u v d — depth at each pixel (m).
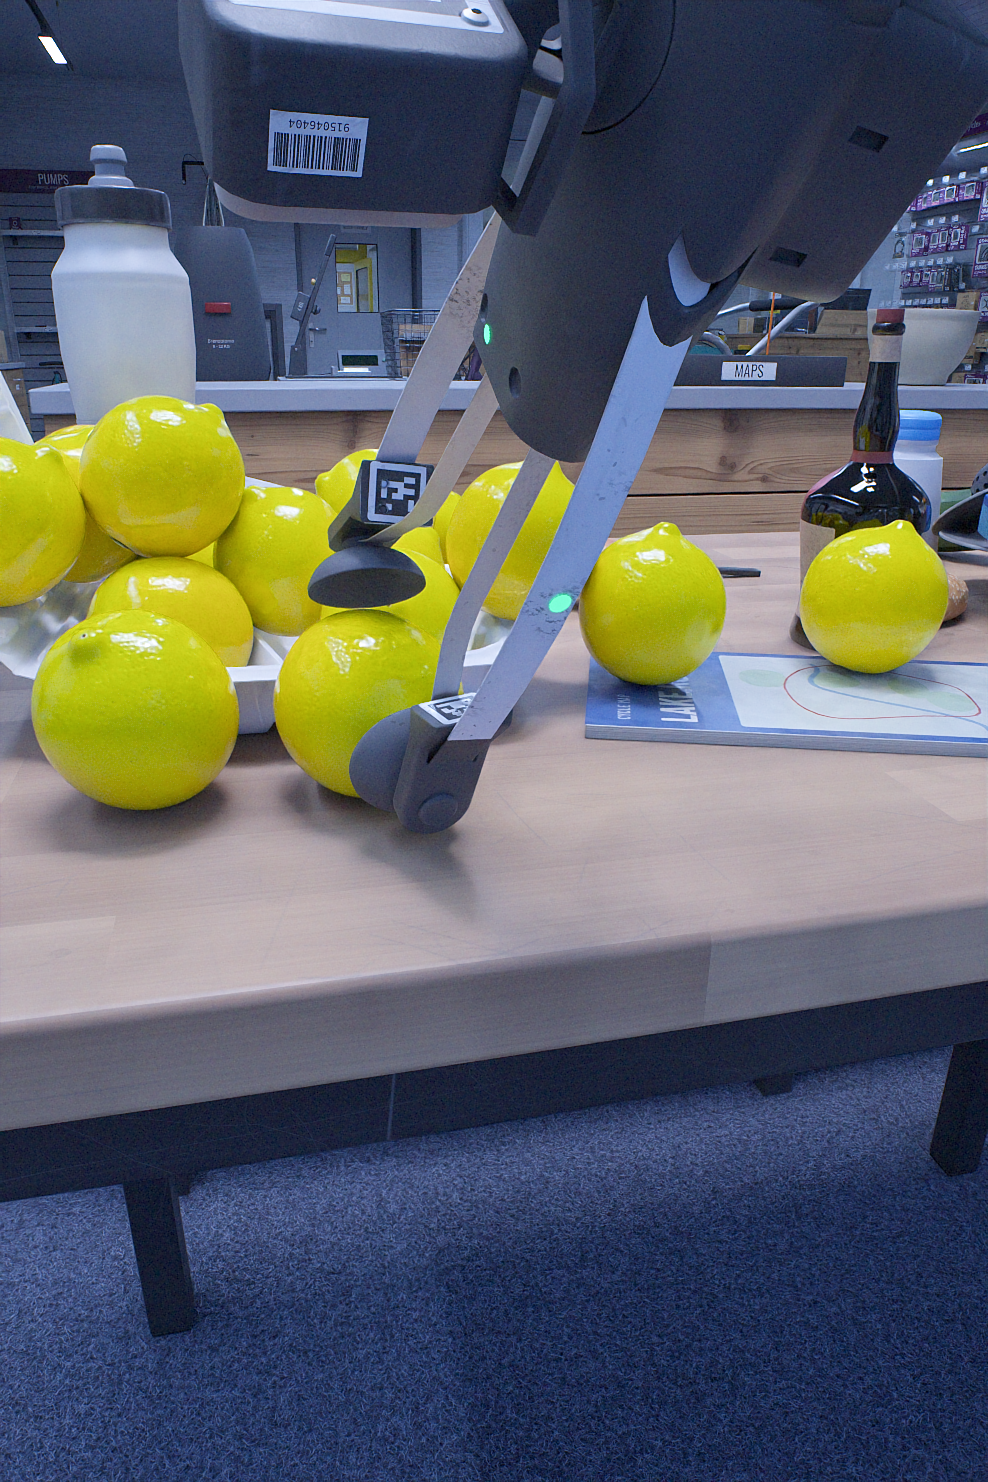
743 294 16.555
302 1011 0.242
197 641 0.314
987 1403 0.882
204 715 0.305
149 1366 0.912
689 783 0.354
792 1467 0.831
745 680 0.445
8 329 7.919
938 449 1.425
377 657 0.306
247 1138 0.288
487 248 0.244
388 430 0.298
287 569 0.415
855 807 0.336
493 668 0.241
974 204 7.765
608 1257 1.030
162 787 0.307
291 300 8.333
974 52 0.168
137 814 0.327
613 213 0.174
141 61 7.066
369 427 1.232
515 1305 0.977
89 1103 0.237
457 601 0.264
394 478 0.308
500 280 0.210
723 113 0.157
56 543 0.373
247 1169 1.138
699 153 0.161
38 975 0.243
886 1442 0.851
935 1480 0.820
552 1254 1.034
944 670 0.462
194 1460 0.833
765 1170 1.142
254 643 0.427
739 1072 0.325
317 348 8.725
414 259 8.544
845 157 0.176
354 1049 0.249
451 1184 1.121
